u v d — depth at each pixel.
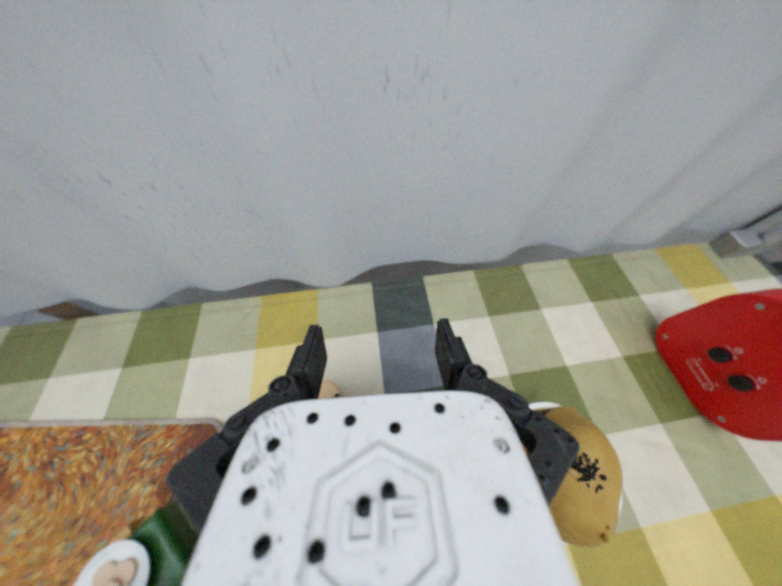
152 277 0.264
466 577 0.059
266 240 0.238
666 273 0.323
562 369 0.262
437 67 0.146
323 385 0.226
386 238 0.273
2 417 0.229
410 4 0.121
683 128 0.201
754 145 0.223
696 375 0.242
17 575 0.180
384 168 0.197
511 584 0.058
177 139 0.156
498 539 0.065
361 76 0.142
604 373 0.261
